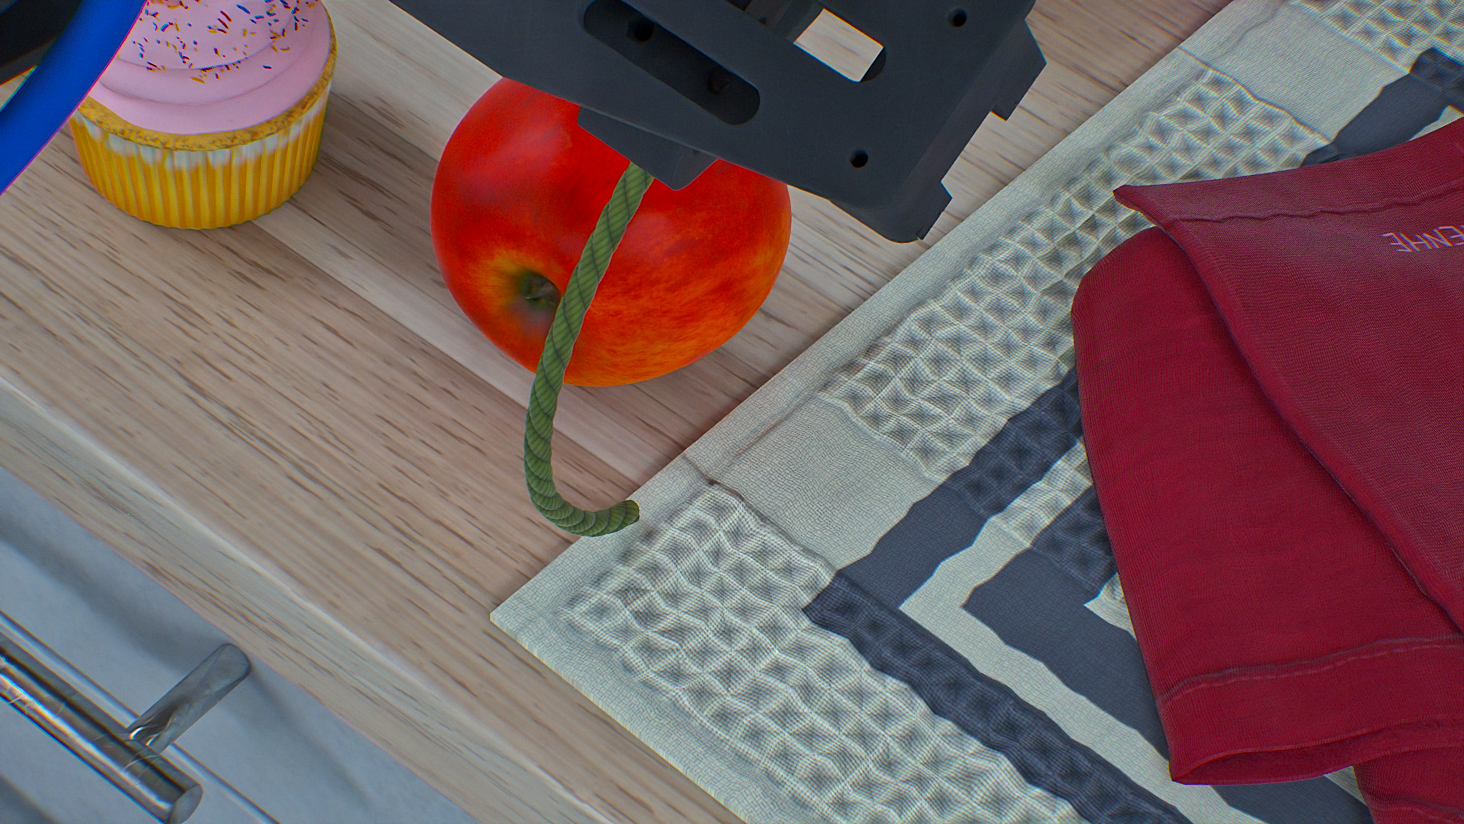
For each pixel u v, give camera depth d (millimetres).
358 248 708
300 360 686
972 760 634
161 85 677
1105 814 629
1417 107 764
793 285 713
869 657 648
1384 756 630
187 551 668
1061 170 740
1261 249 697
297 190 716
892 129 453
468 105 739
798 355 700
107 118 683
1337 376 679
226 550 656
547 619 646
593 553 658
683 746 630
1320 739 631
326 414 678
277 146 695
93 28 347
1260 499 661
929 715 640
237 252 704
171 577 681
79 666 823
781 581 658
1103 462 675
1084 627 658
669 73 479
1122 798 632
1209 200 711
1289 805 635
